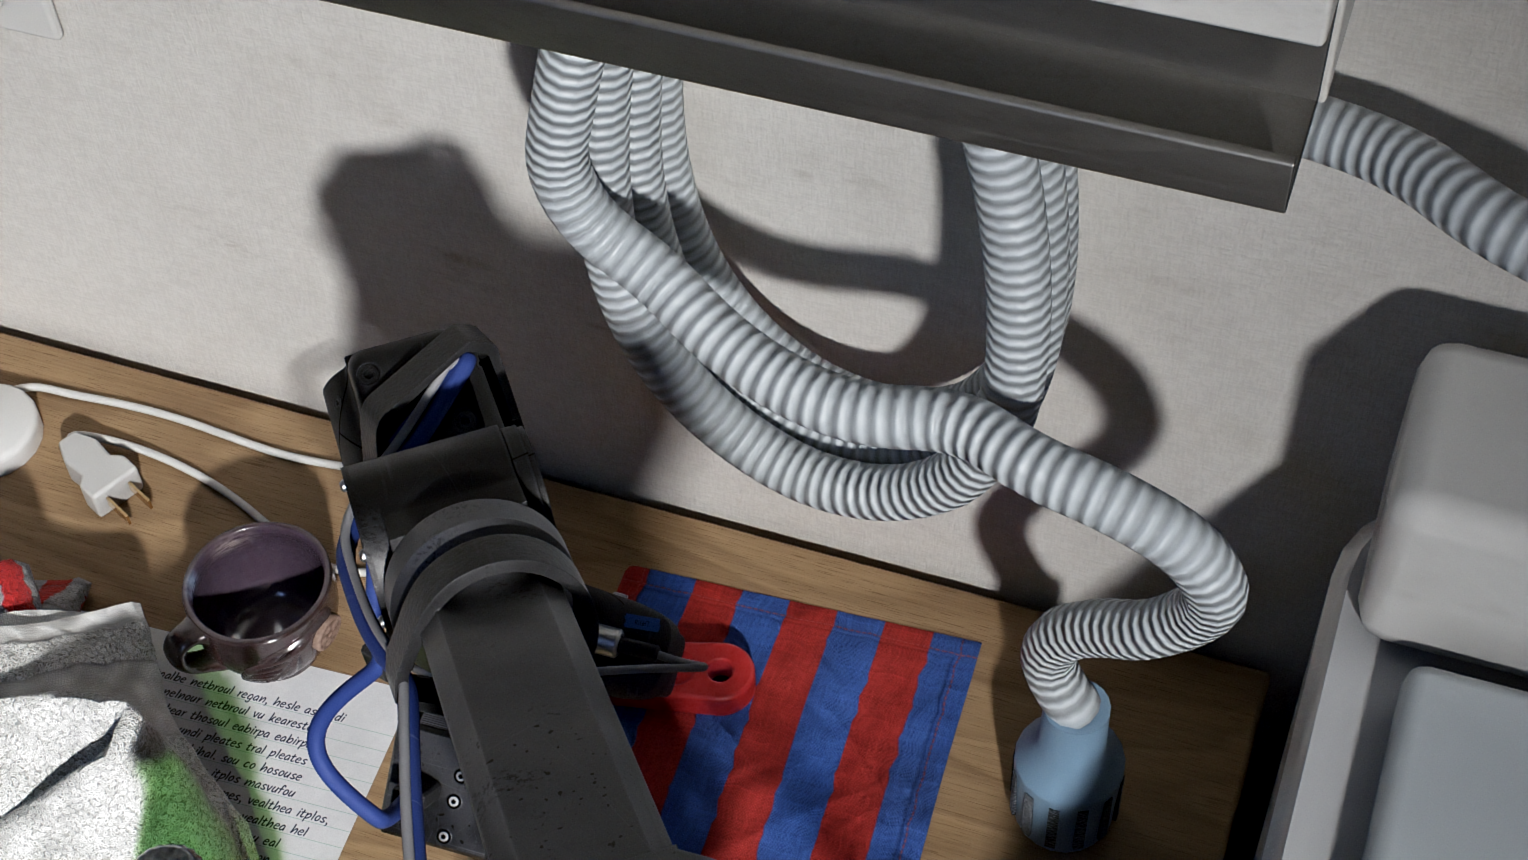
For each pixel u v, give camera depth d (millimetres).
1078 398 949
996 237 733
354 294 1068
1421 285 837
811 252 937
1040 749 943
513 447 705
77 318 1166
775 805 997
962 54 507
